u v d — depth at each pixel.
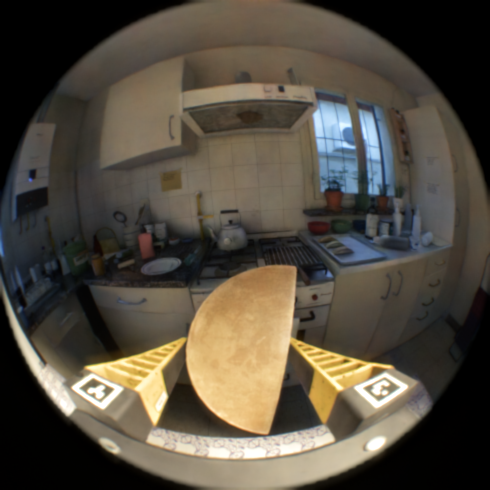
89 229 1.225
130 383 0.052
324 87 0.913
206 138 1.068
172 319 0.757
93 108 0.881
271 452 0.173
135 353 0.853
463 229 0.637
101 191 1.138
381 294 0.740
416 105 0.816
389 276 0.689
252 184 1.162
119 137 0.760
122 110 0.704
